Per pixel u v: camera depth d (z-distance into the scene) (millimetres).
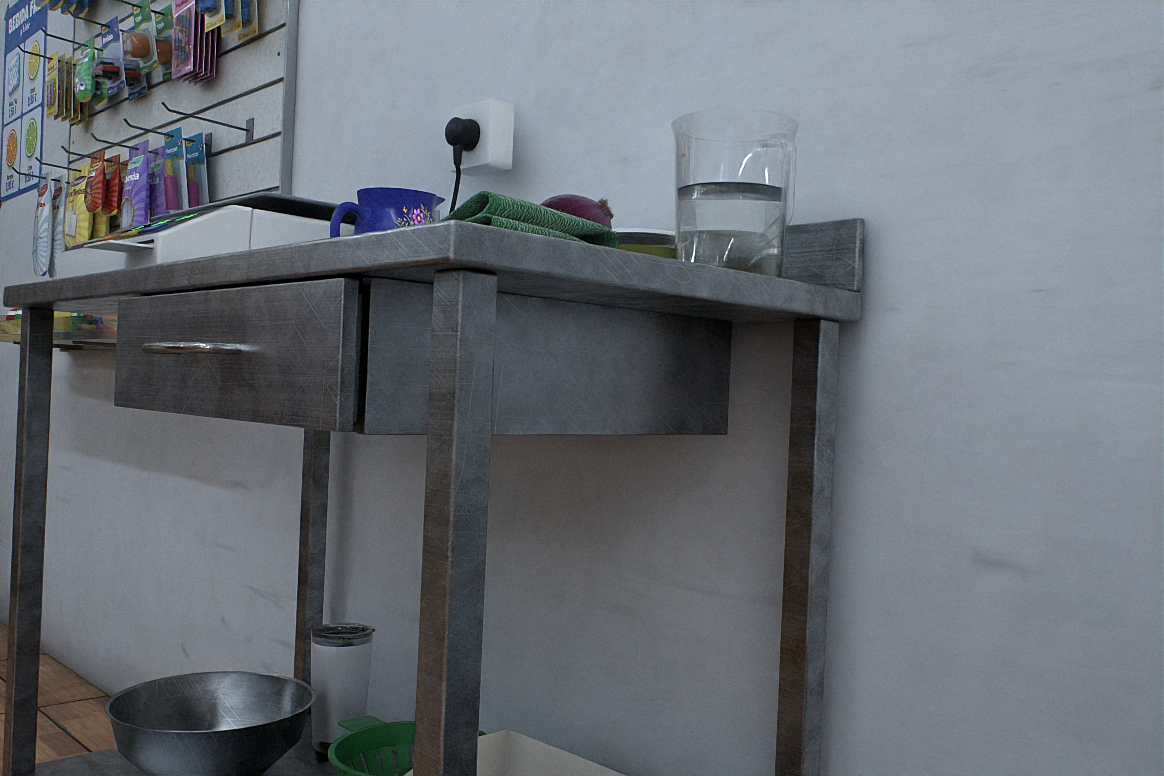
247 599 1890
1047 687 852
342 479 1663
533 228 750
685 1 1162
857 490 986
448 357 670
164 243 1130
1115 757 813
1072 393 845
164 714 1435
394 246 686
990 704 886
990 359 895
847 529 992
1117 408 819
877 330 975
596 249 728
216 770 1264
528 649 1323
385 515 1570
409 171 1551
